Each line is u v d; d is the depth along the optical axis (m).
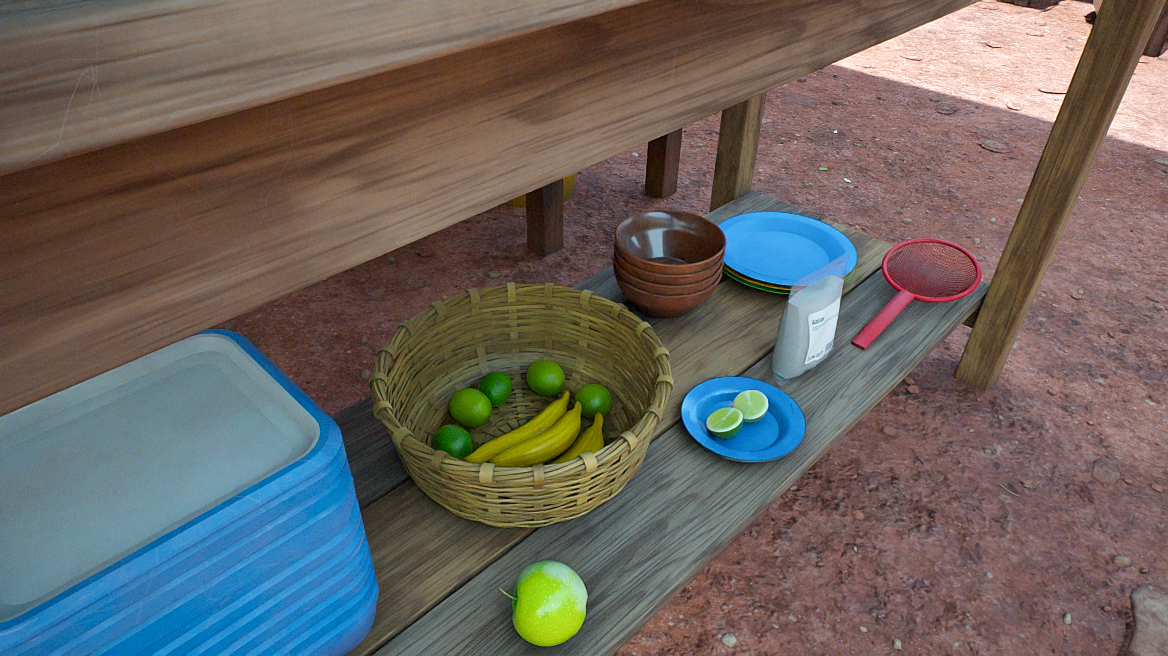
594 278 1.235
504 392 0.966
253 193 0.229
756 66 0.389
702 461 0.924
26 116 0.130
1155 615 0.942
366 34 0.167
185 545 0.524
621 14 0.305
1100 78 0.971
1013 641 0.920
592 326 0.992
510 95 0.283
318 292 1.476
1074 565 1.008
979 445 1.176
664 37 0.329
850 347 1.102
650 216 1.169
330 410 1.220
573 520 0.851
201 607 0.557
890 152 2.027
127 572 0.503
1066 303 1.482
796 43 0.406
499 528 0.841
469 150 0.281
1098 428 1.211
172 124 0.148
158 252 0.217
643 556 0.815
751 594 0.967
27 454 0.600
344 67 0.167
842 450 1.165
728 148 1.426
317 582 0.634
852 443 1.176
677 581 0.792
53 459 0.596
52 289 0.202
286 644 0.646
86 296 0.208
